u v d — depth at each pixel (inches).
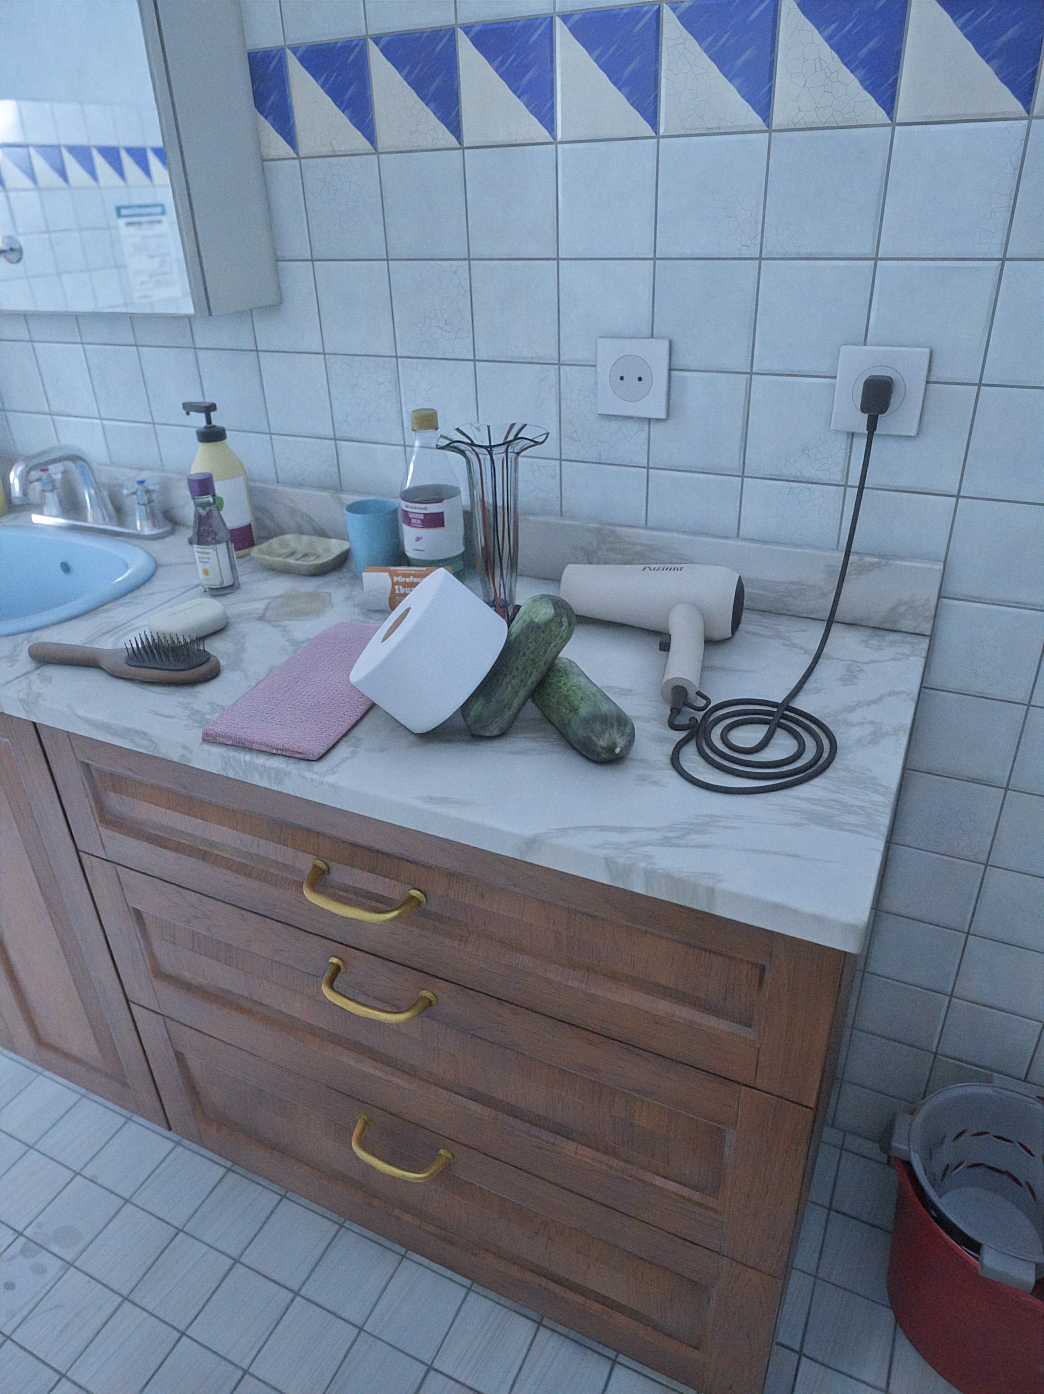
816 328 36.54
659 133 35.83
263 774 32.83
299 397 48.88
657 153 36.20
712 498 41.51
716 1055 30.61
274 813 35.19
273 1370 45.29
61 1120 58.11
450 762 32.11
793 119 33.71
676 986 30.04
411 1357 45.68
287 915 37.88
